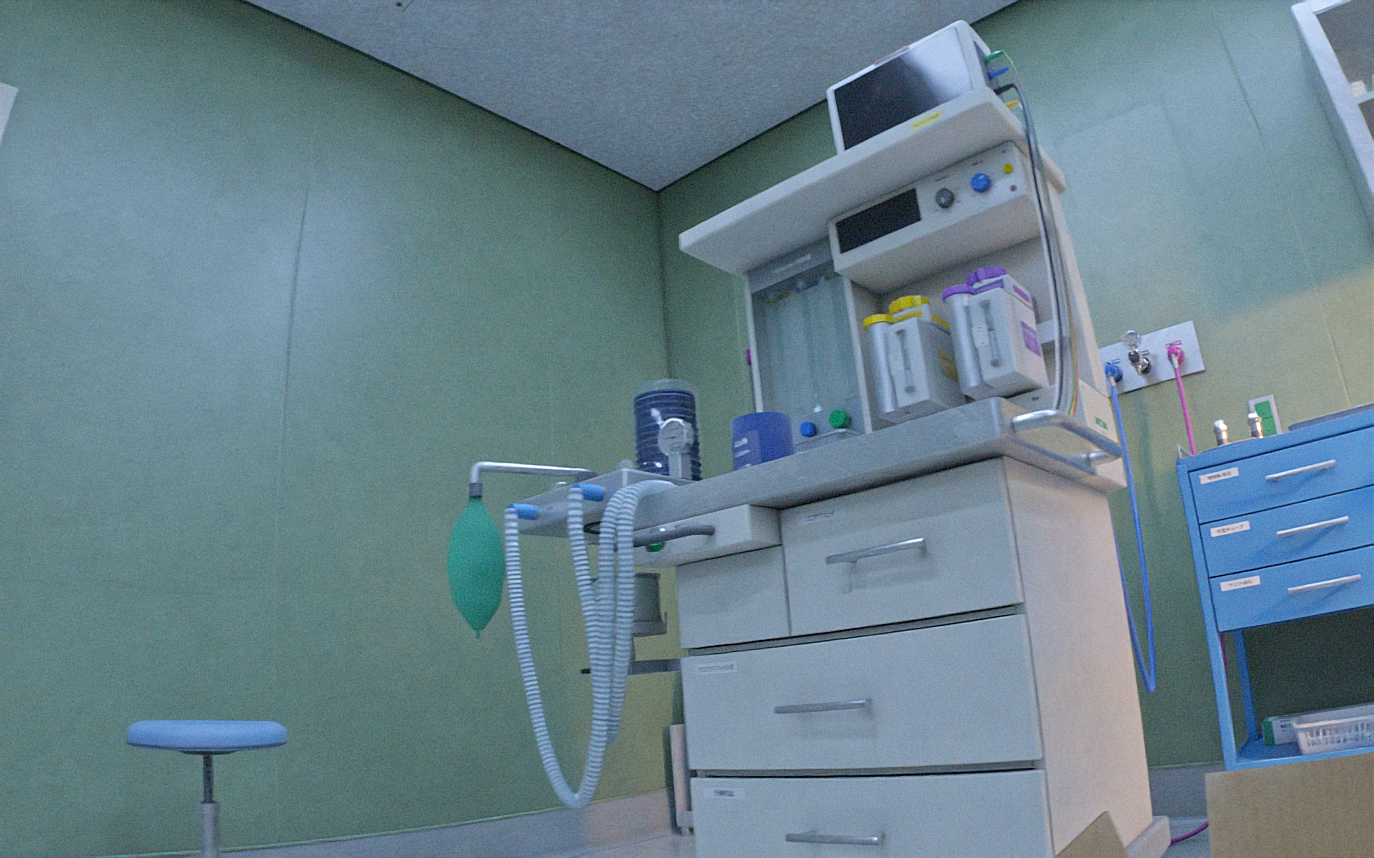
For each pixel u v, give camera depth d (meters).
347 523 2.384
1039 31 2.740
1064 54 2.665
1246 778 0.441
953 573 1.091
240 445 2.192
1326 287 2.025
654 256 3.784
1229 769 1.592
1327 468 1.569
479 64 2.969
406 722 2.350
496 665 2.641
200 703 1.926
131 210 2.081
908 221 1.544
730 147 3.627
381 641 2.365
